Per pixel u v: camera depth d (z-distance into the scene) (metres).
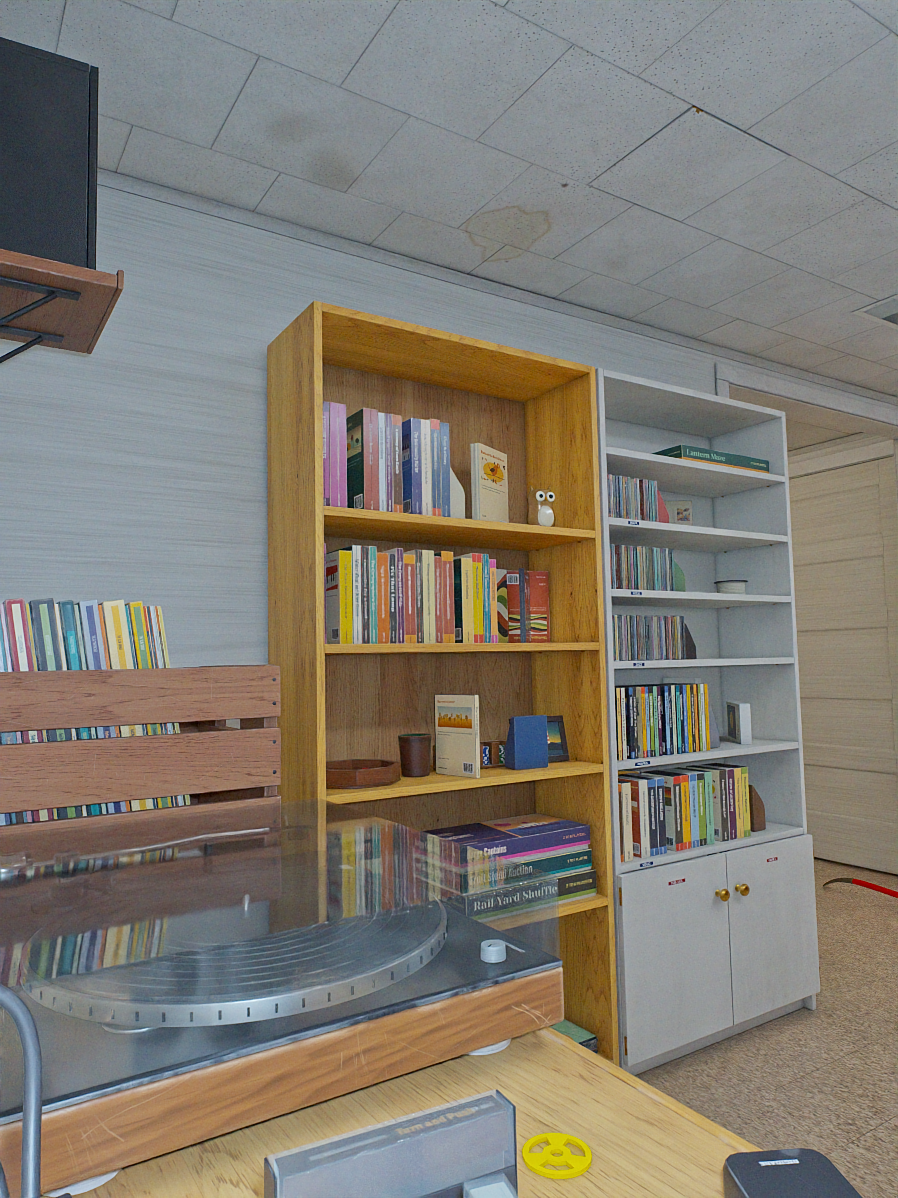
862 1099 1.942
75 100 1.114
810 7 1.380
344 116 1.631
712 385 2.874
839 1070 2.079
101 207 1.797
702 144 1.738
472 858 1.869
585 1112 0.482
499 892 1.885
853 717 4.075
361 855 1.881
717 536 2.391
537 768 2.002
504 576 2.181
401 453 1.835
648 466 2.304
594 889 2.044
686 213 2.013
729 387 2.953
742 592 2.581
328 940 0.549
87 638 0.970
